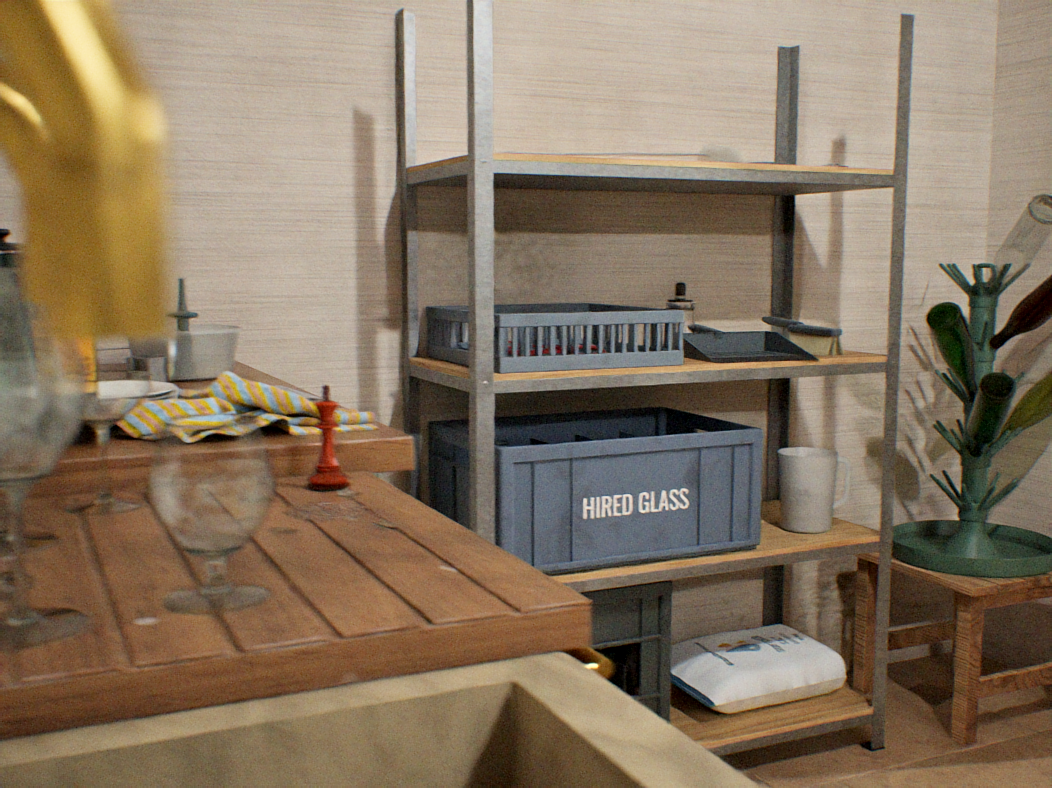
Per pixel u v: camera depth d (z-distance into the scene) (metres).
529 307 2.552
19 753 0.638
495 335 2.134
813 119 2.846
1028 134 2.987
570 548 2.231
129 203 0.201
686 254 2.738
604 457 2.239
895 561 2.784
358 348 2.426
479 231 2.059
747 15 2.731
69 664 0.678
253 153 2.288
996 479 2.854
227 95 2.255
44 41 0.192
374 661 0.744
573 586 2.229
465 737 0.740
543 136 2.547
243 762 0.681
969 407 2.765
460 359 2.293
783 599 2.930
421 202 2.447
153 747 0.658
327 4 2.315
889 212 2.980
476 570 0.882
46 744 0.650
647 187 2.483
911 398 3.086
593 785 0.653
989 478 3.168
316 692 0.727
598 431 2.662
